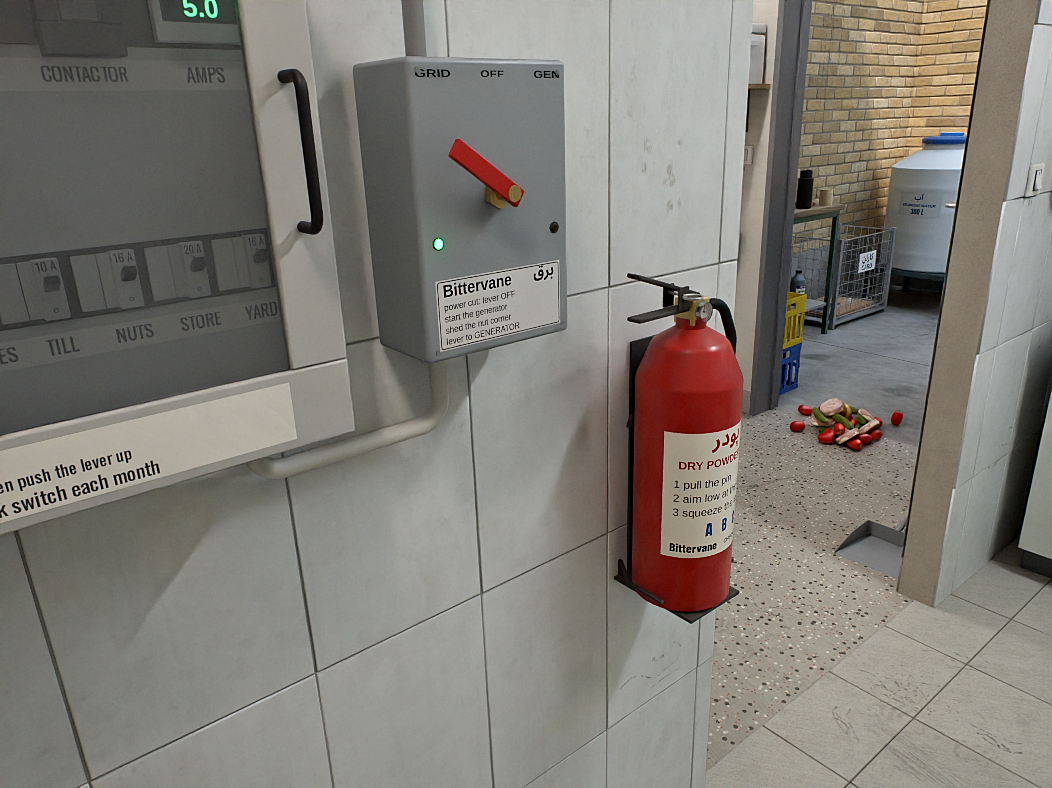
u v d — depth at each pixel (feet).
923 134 20.137
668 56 3.527
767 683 6.788
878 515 9.514
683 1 3.502
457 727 3.740
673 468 3.628
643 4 3.355
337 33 2.547
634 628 4.482
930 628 7.432
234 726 2.948
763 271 11.914
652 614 4.564
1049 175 6.825
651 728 4.876
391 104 2.454
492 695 3.842
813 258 17.457
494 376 3.341
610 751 4.643
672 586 3.845
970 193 6.558
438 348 2.677
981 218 6.538
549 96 2.713
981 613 7.628
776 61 10.921
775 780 5.804
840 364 15.151
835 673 6.881
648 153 3.599
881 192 20.346
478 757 3.892
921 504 7.567
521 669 3.934
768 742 6.155
